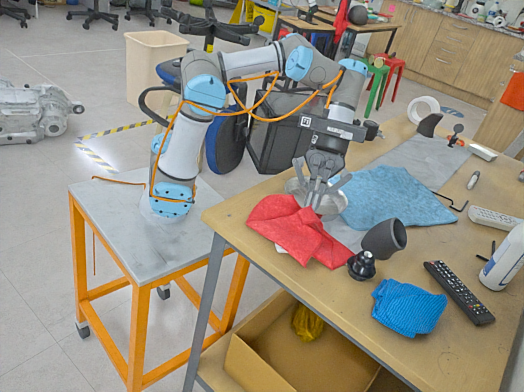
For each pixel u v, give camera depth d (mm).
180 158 804
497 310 776
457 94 4979
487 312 738
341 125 717
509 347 704
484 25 4485
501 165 1394
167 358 1402
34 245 1694
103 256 1723
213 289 938
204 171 2443
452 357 659
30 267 1597
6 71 3012
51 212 1877
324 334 1313
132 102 2972
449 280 789
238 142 2419
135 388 1083
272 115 2348
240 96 2203
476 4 4723
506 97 3040
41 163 2170
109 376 1309
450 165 1300
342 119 773
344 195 929
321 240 800
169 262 904
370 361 1264
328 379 1182
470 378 632
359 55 5780
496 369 658
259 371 1030
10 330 1367
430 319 685
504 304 795
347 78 766
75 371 1300
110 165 2289
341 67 755
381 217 952
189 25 1992
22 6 4298
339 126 718
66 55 3524
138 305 883
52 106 2289
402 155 1286
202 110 735
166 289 1567
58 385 1253
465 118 4438
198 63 764
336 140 766
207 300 970
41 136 2338
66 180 2095
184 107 749
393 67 3961
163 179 821
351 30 3541
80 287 1252
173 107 3101
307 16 3439
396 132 1445
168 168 811
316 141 780
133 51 2749
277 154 2490
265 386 1034
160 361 1387
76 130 2526
